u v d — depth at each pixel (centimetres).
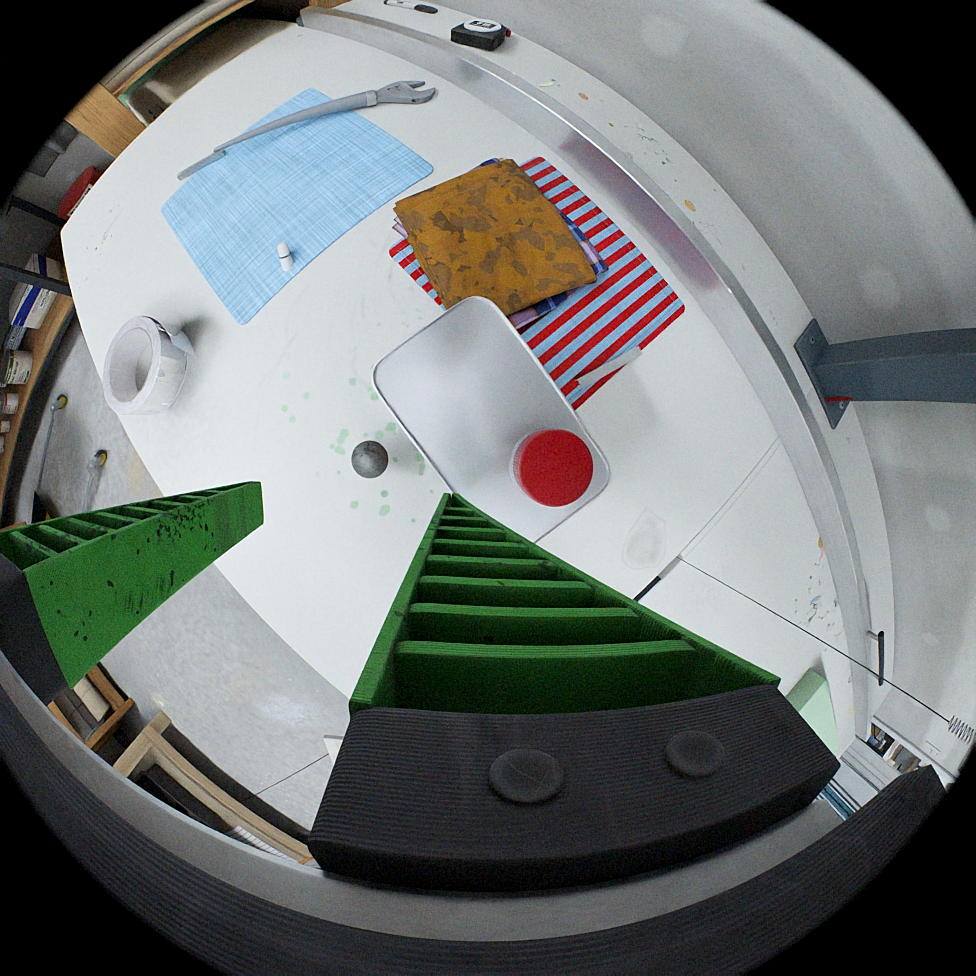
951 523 26.8
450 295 32.9
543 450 15.8
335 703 131.3
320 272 33.1
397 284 34.0
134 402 27.9
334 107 27.9
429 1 26.4
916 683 43.1
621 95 33.4
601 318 35.6
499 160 32.8
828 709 42.5
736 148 28.3
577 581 5.0
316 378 34.5
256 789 135.1
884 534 44.6
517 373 17.2
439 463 17.4
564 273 32.1
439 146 32.1
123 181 26.1
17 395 79.5
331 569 36.7
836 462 41.1
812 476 37.0
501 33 26.1
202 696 126.6
